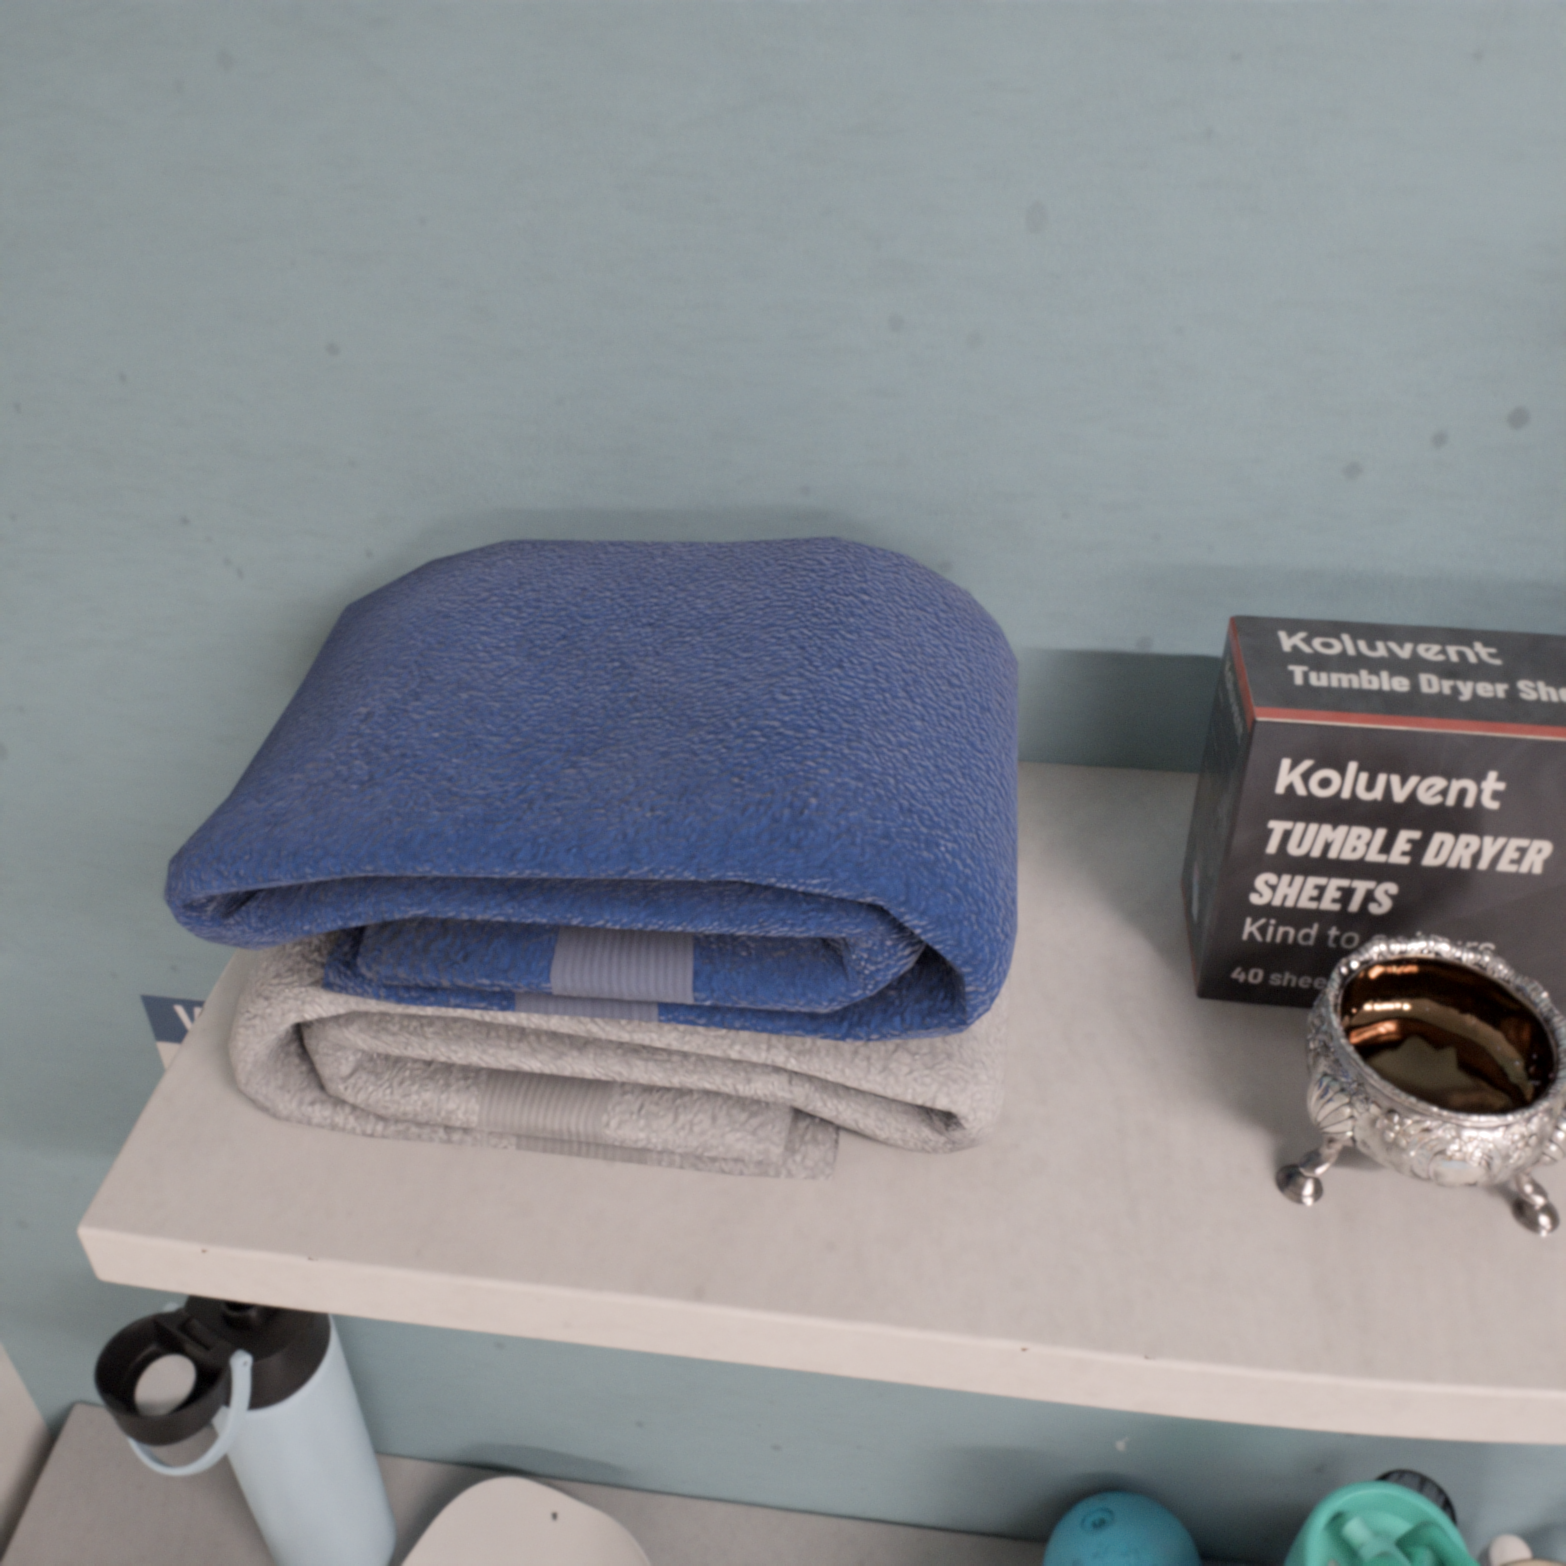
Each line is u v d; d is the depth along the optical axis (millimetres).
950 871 358
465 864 360
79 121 471
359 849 363
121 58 458
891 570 454
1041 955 477
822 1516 875
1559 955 431
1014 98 431
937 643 432
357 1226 400
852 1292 382
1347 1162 411
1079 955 477
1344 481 481
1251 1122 423
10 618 589
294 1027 434
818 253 464
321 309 497
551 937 373
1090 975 470
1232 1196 403
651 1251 392
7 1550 852
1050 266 456
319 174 472
